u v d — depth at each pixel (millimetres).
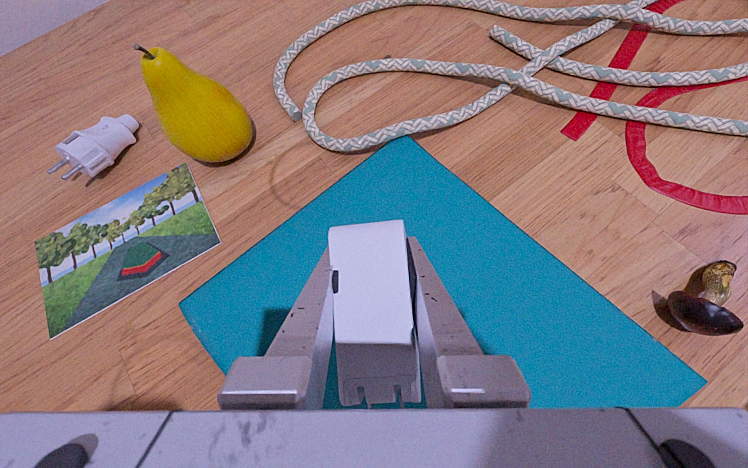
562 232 254
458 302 232
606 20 319
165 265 278
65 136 353
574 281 216
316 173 300
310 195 291
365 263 119
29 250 300
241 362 71
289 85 347
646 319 225
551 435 52
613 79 297
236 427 53
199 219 292
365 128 314
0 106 383
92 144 300
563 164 277
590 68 299
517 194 271
